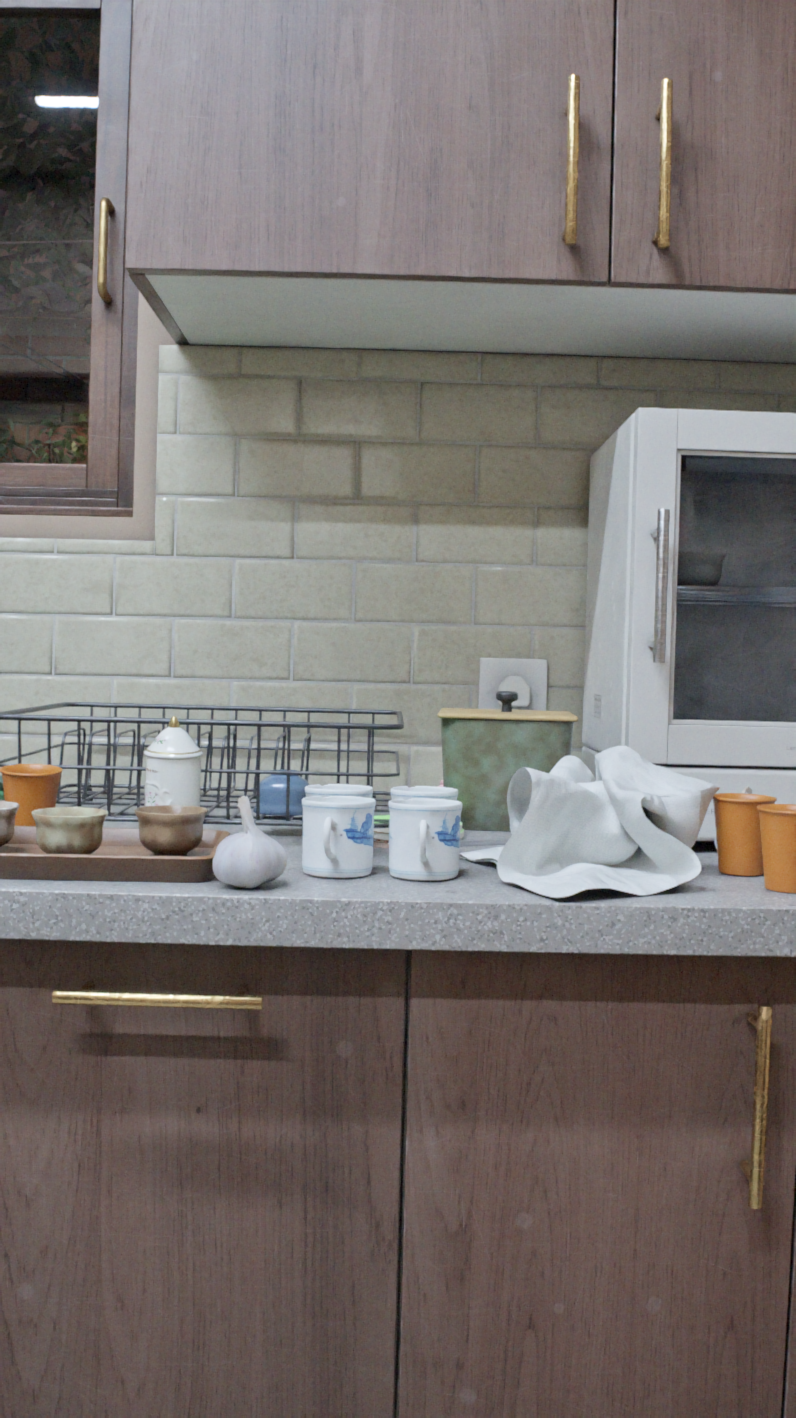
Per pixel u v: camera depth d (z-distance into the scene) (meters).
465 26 1.284
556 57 1.287
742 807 1.152
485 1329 1.069
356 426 1.611
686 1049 1.062
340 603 1.620
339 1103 1.061
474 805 1.425
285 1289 1.066
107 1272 1.064
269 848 1.042
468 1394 1.071
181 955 1.055
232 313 1.455
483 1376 1.071
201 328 1.527
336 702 1.624
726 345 1.539
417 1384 1.070
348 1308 1.067
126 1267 1.064
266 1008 1.057
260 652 1.621
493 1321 1.069
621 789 1.135
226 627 1.619
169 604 1.617
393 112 1.287
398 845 1.104
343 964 1.056
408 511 1.617
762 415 1.280
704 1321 1.071
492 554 1.619
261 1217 1.064
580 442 1.615
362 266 1.292
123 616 1.618
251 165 1.287
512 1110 1.063
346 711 1.585
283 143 1.287
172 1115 1.059
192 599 1.617
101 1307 1.065
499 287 1.325
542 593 1.621
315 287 1.342
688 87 1.289
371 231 1.291
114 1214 1.062
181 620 1.619
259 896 1.014
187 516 1.613
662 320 1.435
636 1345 1.071
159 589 1.616
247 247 1.290
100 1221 1.062
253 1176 1.062
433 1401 1.071
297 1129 1.061
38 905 1.012
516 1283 1.068
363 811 1.104
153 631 1.618
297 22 1.282
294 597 1.618
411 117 1.287
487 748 1.418
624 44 1.287
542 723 1.411
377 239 1.292
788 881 1.080
